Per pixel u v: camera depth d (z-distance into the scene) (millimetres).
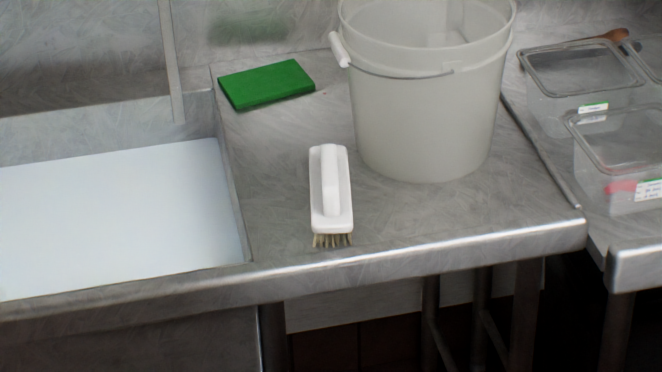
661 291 2254
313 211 1561
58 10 1884
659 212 1632
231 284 1496
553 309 2115
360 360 2549
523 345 1763
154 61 1976
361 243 1563
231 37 1983
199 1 1931
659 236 1541
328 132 1802
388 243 1543
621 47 1999
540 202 1629
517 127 1796
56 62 1936
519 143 1758
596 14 2125
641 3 2133
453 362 2290
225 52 1997
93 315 1474
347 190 1600
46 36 1905
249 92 1891
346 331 2489
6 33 1886
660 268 1540
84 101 1905
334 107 1864
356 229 1590
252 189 1678
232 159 1746
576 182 1700
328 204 1546
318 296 2419
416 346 2563
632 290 1554
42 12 1880
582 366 2003
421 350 2470
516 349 1773
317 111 1855
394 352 2559
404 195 1654
